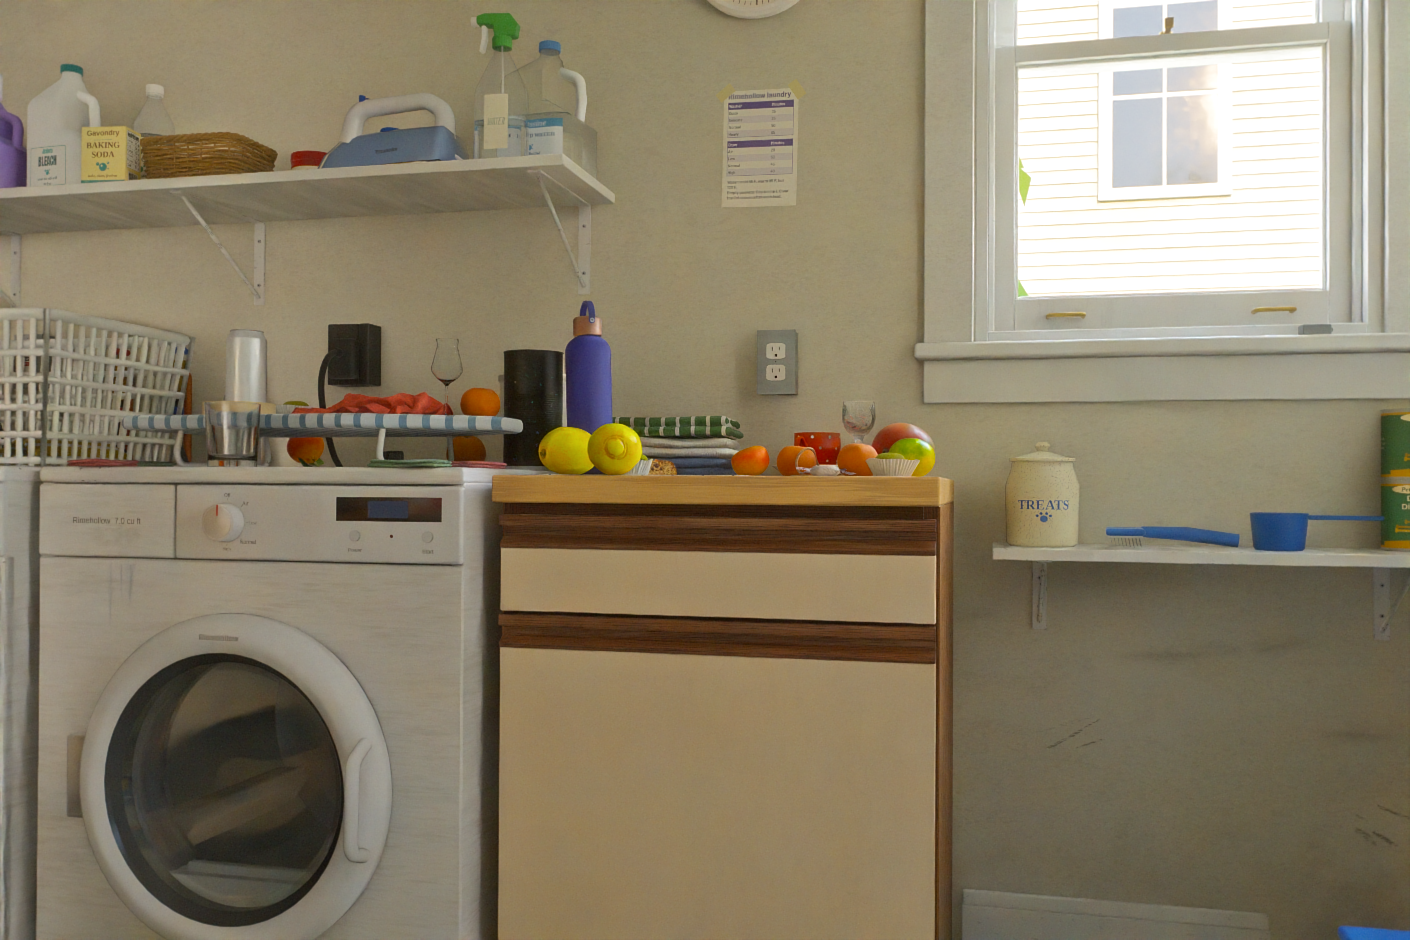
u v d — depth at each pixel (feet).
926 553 4.929
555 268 7.418
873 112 6.972
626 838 5.221
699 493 5.094
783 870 5.059
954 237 6.799
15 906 5.735
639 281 7.291
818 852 5.025
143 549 5.620
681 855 5.162
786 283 7.080
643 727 5.208
